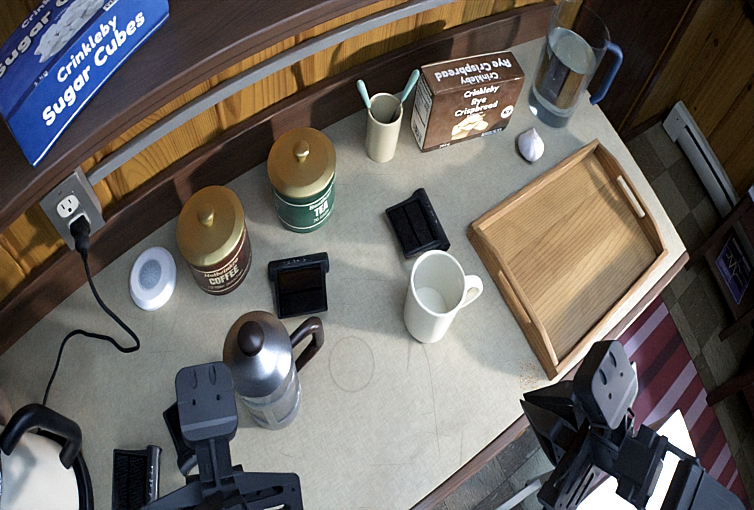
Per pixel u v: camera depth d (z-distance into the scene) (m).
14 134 0.244
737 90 1.697
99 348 0.639
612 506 0.722
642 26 1.255
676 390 1.739
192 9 0.347
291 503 0.392
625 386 0.347
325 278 0.720
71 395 0.609
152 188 0.640
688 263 1.918
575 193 0.823
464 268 0.754
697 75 1.902
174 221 0.720
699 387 1.759
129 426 0.612
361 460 0.645
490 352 0.716
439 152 0.819
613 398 0.342
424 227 0.740
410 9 0.704
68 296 0.653
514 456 1.589
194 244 0.611
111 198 0.616
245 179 0.758
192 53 0.329
